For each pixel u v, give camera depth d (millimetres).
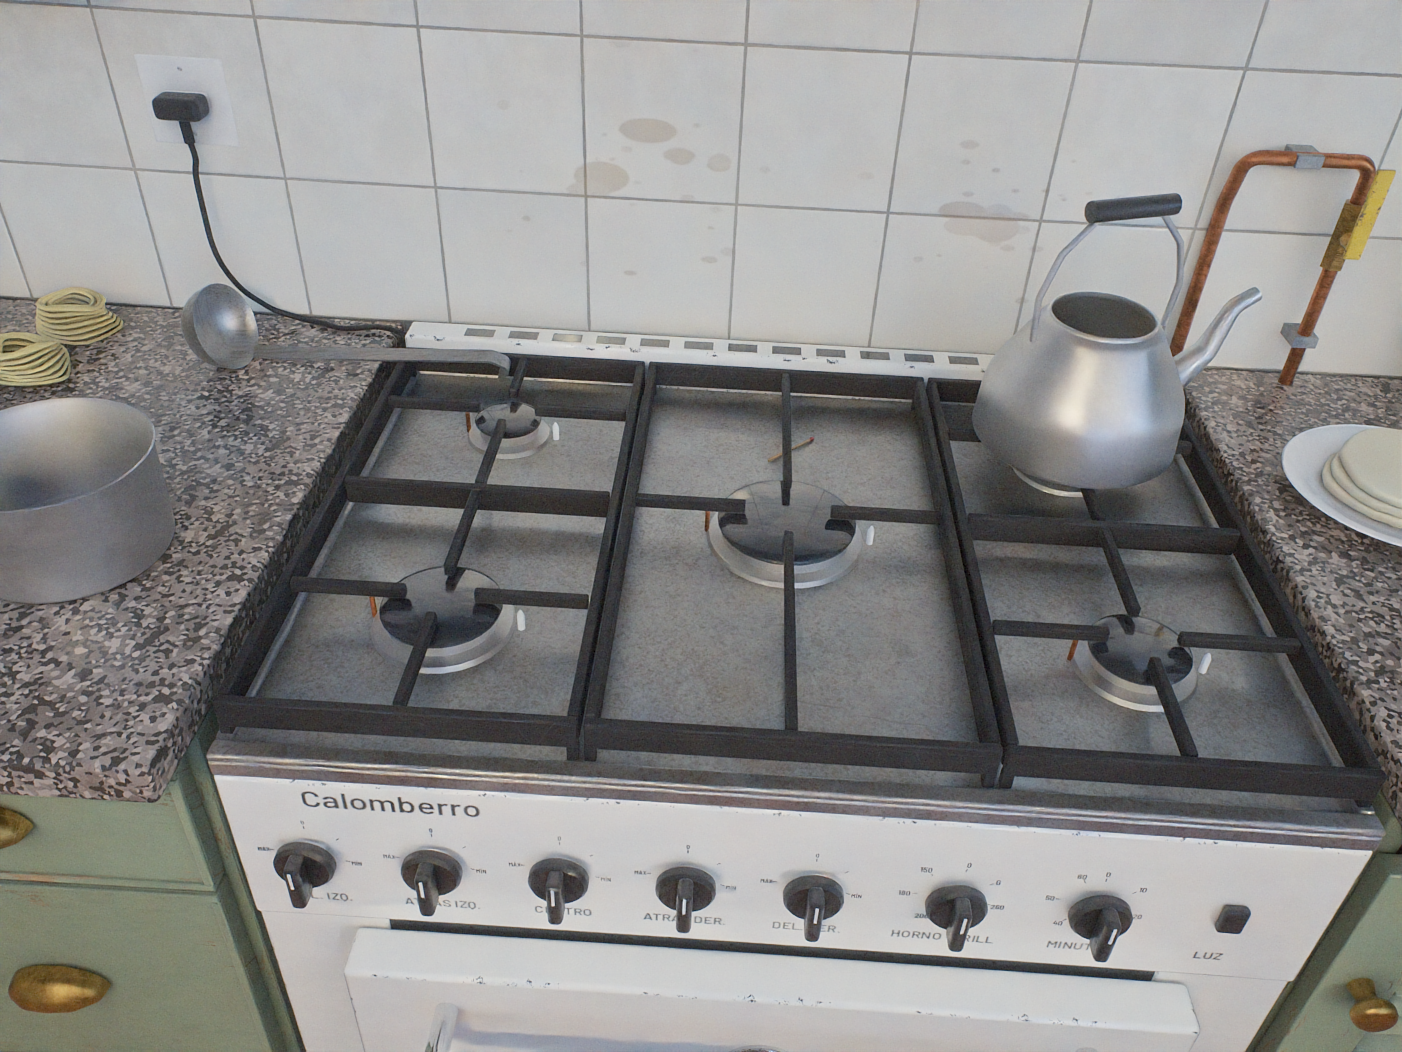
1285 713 835
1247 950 828
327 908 855
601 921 848
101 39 1063
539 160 1109
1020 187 1101
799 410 1153
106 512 821
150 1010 973
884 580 940
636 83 1061
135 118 1105
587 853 800
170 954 920
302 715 759
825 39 1029
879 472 1068
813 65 1043
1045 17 1009
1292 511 998
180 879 858
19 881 871
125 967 934
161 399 1076
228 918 887
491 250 1167
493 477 1038
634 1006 845
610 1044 879
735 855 793
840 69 1044
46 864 855
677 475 1051
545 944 861
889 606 914
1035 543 967
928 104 1059
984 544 985
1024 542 967
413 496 970
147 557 869
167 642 815
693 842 787
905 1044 857
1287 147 1061
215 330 1140
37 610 837
